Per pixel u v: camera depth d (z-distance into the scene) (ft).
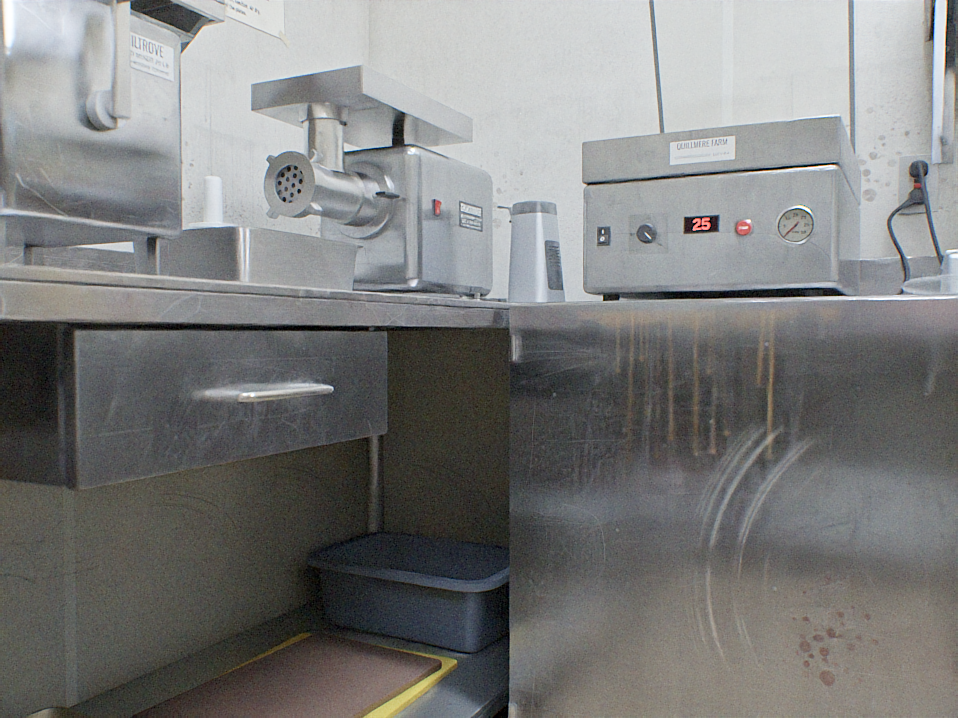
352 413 3.480
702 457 4.131
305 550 6.837
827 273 4.188
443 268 5.740
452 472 7.258
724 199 4.401
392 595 5.789
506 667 5.357
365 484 7.567
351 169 5.567
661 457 4.223
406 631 5.772
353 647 5.471
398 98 5.189
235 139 6.078
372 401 3.606
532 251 5.882
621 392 4.306
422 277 5.507
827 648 3.898
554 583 4.501
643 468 4.266
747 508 4.042
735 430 4.057
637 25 6.426
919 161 5.456
